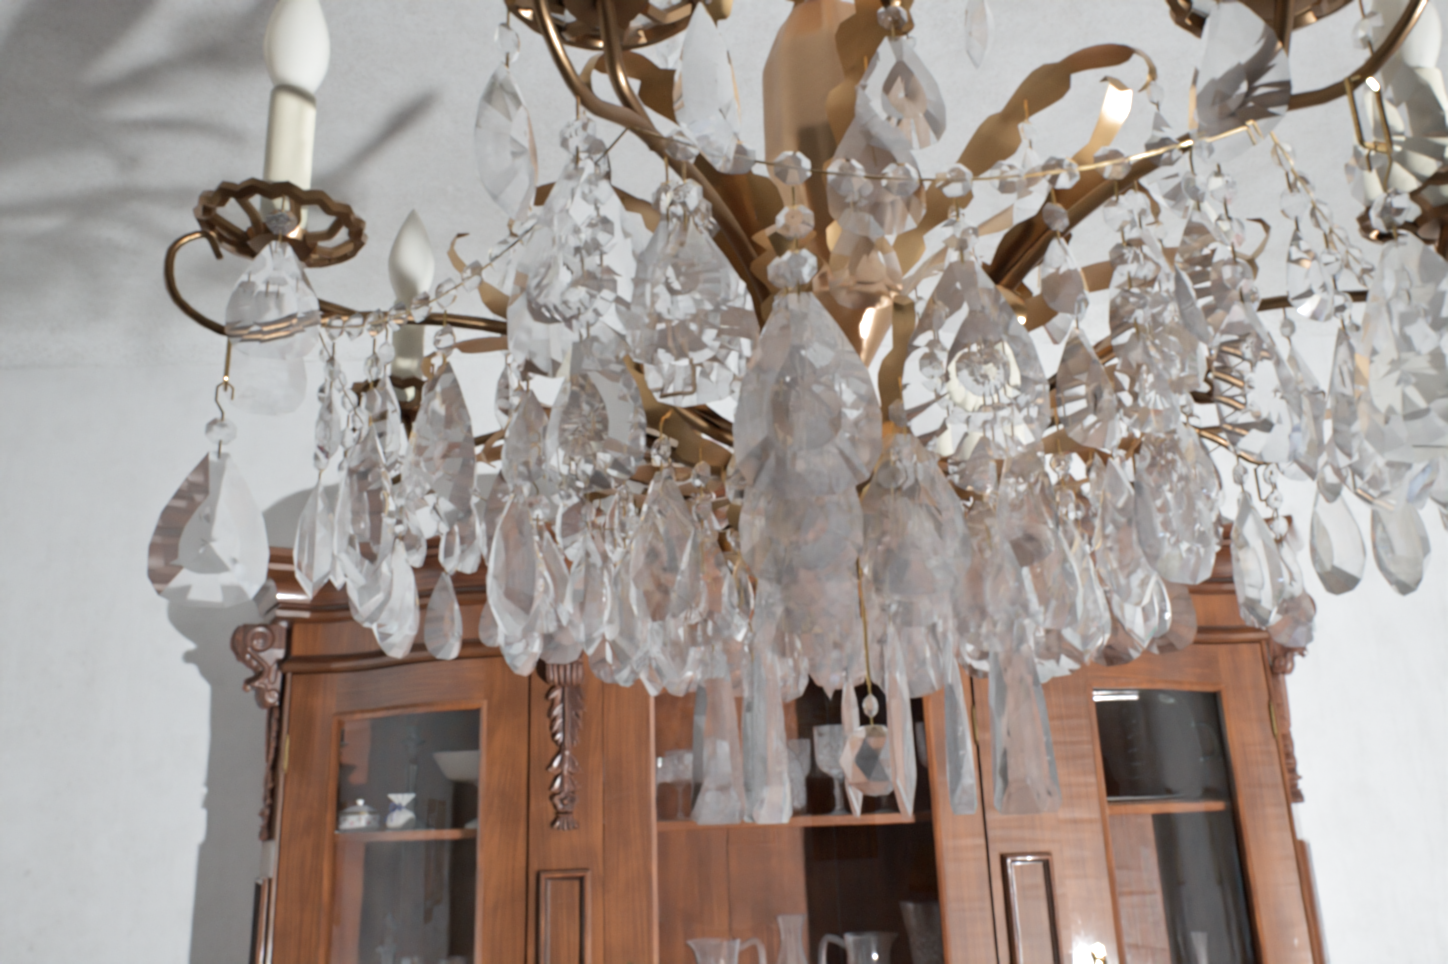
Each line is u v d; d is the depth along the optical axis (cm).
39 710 258.7
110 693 260.0
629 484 275.9
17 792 253.7
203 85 194.3
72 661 261.9
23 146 209.6
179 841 251.3
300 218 56.4
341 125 206.7
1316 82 204.4
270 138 59.0
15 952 244.4
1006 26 186.7
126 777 254.9
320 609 233.6
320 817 223.7
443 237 247.5
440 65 191.3
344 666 229.5
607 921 204.3
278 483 274.6
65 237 241.9
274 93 59.8
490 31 183.5
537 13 36.4
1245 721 231.7
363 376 282.6
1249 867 223.2
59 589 266.6
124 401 279.8
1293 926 220.7
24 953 244.4
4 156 212.4
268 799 226.7
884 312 70.1
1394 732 262.0
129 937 245.6
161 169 218.4
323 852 221.7
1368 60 38.8
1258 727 231.3
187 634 264.1
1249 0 42.8
